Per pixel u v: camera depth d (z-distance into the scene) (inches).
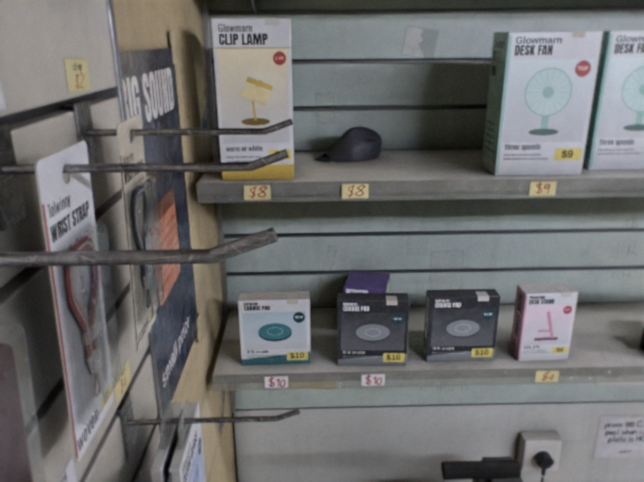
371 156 39.81
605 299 48.40
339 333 38.52
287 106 33.36
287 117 33.57
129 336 20.14
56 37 14.67
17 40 12.70
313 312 46.98
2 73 12.04
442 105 42.99
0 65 11.97
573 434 53.30
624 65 34.49
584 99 33.86
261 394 50.52
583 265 47.28
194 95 36.61
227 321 45.58
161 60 27.69
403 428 52.50
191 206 35.07
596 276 47.65
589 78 33.46
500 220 45.73
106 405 14.74
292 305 38.06
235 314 46.72
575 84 33.56
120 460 19.04
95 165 11.86
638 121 35.64
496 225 45.86
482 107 43.14
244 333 38.61
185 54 34.09
